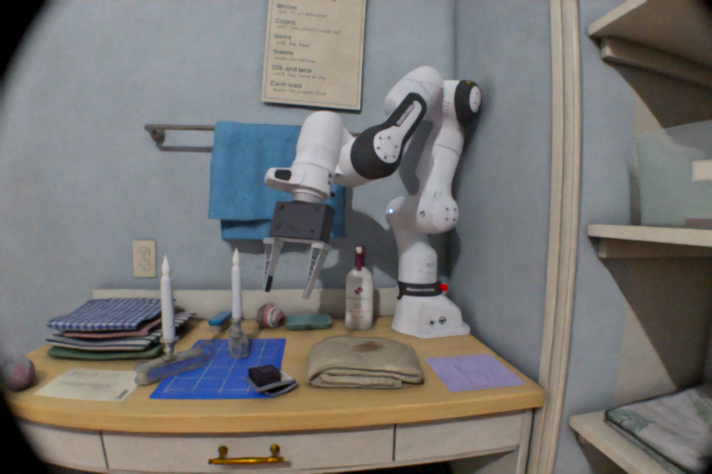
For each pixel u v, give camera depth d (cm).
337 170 72.4
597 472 64.6
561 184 62.6
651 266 63.3
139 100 99.2
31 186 94.4
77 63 94.7
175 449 55.6
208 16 101.0
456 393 63.6
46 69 92.7
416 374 65.3
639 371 64.5
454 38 115.1
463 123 95.8
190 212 104.0
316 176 66.8
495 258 89.0
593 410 63.0
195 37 100.8
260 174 96.2
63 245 97.5
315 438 59.8
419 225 93.1
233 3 102.1
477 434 65.6
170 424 52.4
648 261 63.1
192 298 102.0
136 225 101.3
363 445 61.5
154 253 102.3
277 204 70.0
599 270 61.0
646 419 53.8
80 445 52.7
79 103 95.8
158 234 102.7
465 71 107.2
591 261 60.6
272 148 96.5
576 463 63.3
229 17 102.2
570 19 58.3
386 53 111.4
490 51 91.2
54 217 96.5
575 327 60.8
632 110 60.5
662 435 47.8
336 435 60.5
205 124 103.2
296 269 110.6
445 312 96.8
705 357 68.4
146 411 52.6
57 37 92.5
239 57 103.6
